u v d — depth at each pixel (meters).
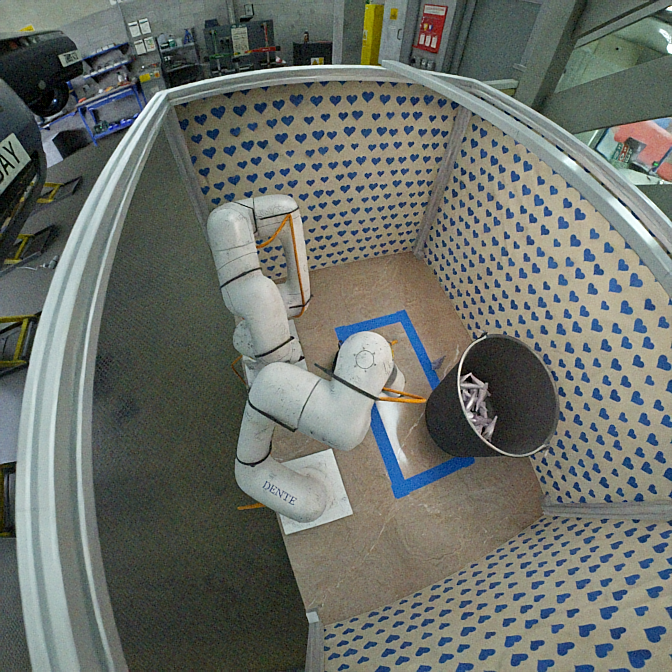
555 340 0.550
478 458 0.705
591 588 0.253
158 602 0.941
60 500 0.079
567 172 0.212
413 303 0.956
